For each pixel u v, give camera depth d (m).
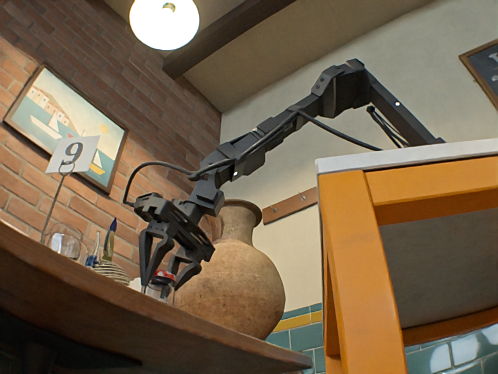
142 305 0.398
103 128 1.542
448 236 0.324
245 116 2.419
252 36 2.155
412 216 0.238
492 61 1.397
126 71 1.854
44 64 1.328
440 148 0.243
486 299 0.500
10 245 0.286
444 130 1.420
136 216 1.534
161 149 1.868
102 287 0.362
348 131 1.771
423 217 0.240
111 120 1.602
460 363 0.925
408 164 0.242
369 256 0.203
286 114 0.619
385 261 0.199
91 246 1.271
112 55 1.798
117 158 1.538
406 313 0.503
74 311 0.399
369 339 0.173
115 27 1.900
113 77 1.745
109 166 1.493
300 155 1.892
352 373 0.163
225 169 0.567
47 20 1.434
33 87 1.256
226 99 2.545
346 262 0.203
